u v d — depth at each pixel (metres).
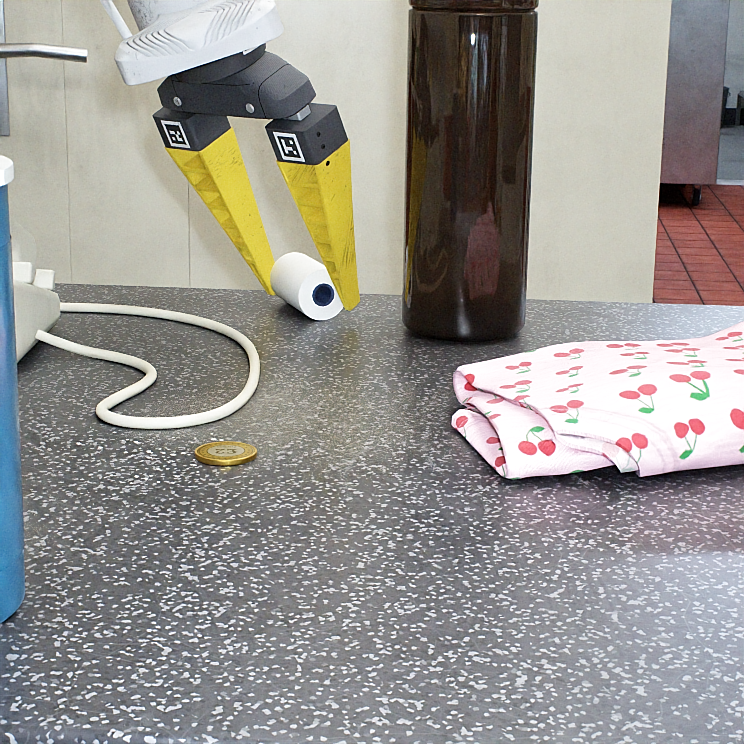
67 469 0.712
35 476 0.702
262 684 0.510
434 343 0.945
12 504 0.549
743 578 0.602
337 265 0.969
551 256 1.944
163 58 0.852
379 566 0.608
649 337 0.968
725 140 9.745
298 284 0.989
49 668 0.519
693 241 6.431
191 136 0.973
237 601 0.574
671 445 0.701
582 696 0.506
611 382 0.732
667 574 0.605
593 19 1.874
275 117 0.907
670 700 0.504
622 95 1.898
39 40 1.847
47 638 0.541
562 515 0.665
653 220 1.939
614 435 0.696
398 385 0.855
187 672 0.518
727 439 0.710
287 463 0.725
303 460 0.729
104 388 0.840
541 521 0.658
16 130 1.871
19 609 0.564
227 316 1.004
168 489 0.688
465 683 0.513
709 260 6.050
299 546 0.626
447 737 0.478
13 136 1.873
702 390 0.721
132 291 1.070
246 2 0.855
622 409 0.710
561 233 1.937
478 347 0.937
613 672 0.523
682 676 0.521
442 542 0.633
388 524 0.651
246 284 1.933
